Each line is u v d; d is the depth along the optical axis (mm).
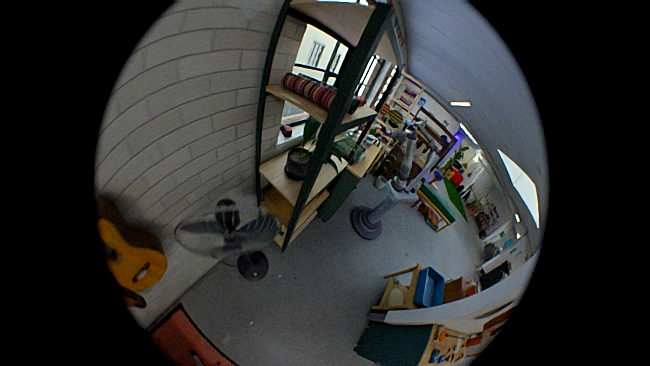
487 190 4663
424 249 1969
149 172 205
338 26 328
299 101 398
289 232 886
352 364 601
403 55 1535
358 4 133
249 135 584
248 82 390
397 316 730
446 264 1882
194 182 433
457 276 1728
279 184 715
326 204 1531
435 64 1213
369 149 1526
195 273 688
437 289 838
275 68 434
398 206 2466
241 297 861
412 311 647
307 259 1349
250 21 196
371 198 2323
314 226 1636
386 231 1960
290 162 682
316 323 917
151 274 165
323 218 1694
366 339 792
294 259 1303
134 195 151
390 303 1087
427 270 883
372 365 576
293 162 670
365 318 1040
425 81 2518
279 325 808
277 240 1243
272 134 723
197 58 170
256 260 1126
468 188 5074
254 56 323
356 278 1357
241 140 559
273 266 1180
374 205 2237
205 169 460
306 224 1466
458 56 549
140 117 102
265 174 722
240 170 676
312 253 1411
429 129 1723
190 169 386
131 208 138
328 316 995
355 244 1654
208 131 380
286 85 447
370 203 2234
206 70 225
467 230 3331
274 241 1351
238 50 260
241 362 368
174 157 293
